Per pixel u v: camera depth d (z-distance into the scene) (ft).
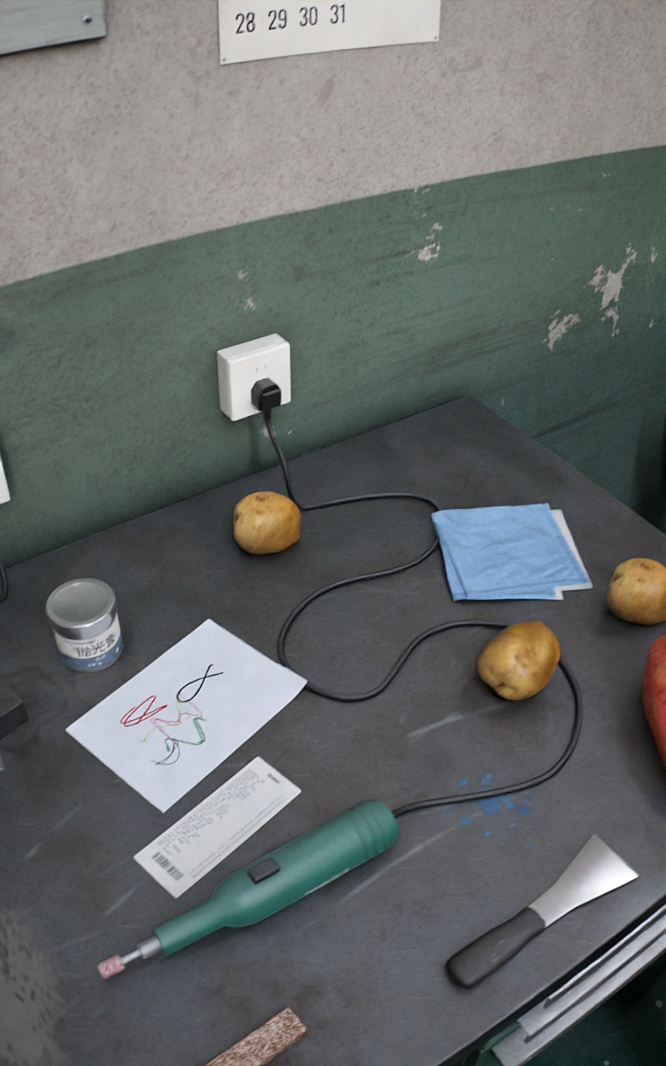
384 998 2.267
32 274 3.027
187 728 2.976
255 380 3.707
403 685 3.138
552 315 4.733
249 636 3.311
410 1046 2.159
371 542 3.722
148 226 3.181
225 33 2.907
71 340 3.259
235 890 2.363
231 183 3.271
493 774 2.846
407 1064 2.120
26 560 3.679
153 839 2.646
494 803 2.758
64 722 2.983
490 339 4.559
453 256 4.103
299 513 3.628
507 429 4.376
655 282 5.106
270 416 3.785
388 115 3.477
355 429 4.365
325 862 2.453
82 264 3.116
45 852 2.592
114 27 2.692
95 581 3.169
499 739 2.955
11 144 2.727
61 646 3.098
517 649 2.964
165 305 3.407
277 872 2.392
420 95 3.504
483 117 3.743
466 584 3.466
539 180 4.137
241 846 2.637
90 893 2.493
